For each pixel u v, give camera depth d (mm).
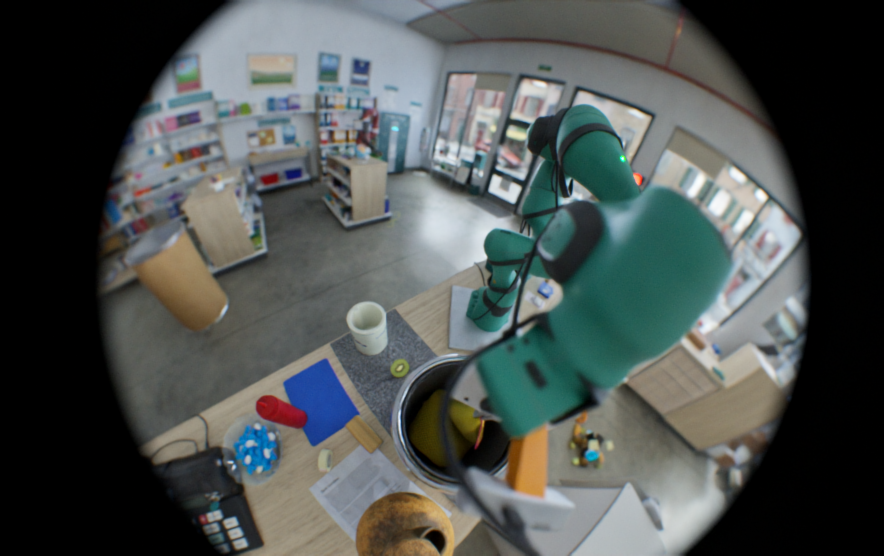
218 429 256
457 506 317
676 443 1108
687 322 65
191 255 856
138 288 820
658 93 1578
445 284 904
